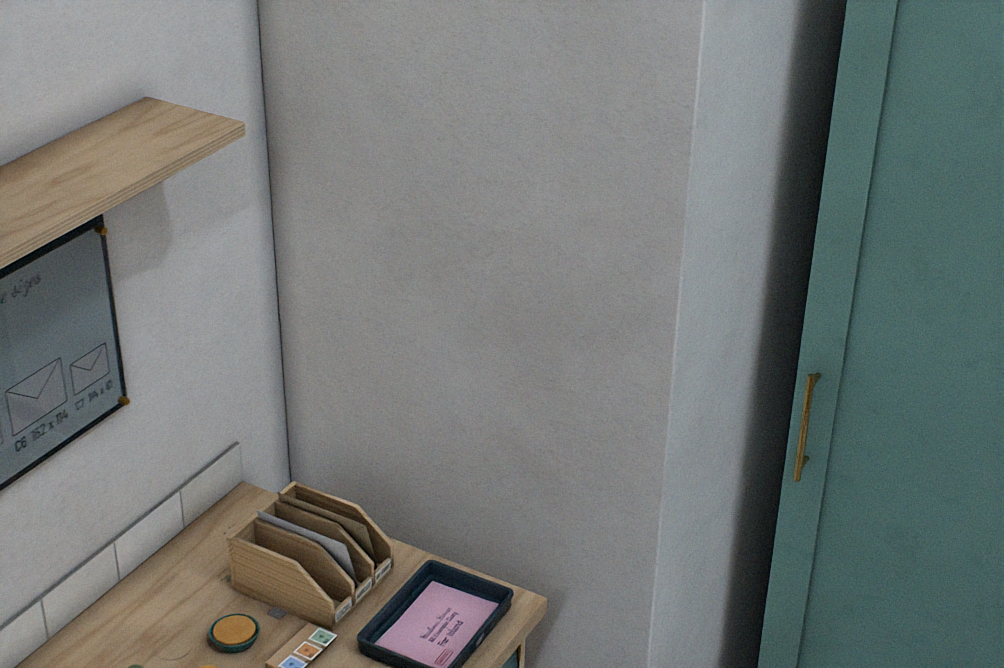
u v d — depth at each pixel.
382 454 2.532
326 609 2.209
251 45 2.254
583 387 2.251
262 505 2.481
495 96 2.099
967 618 2.489
